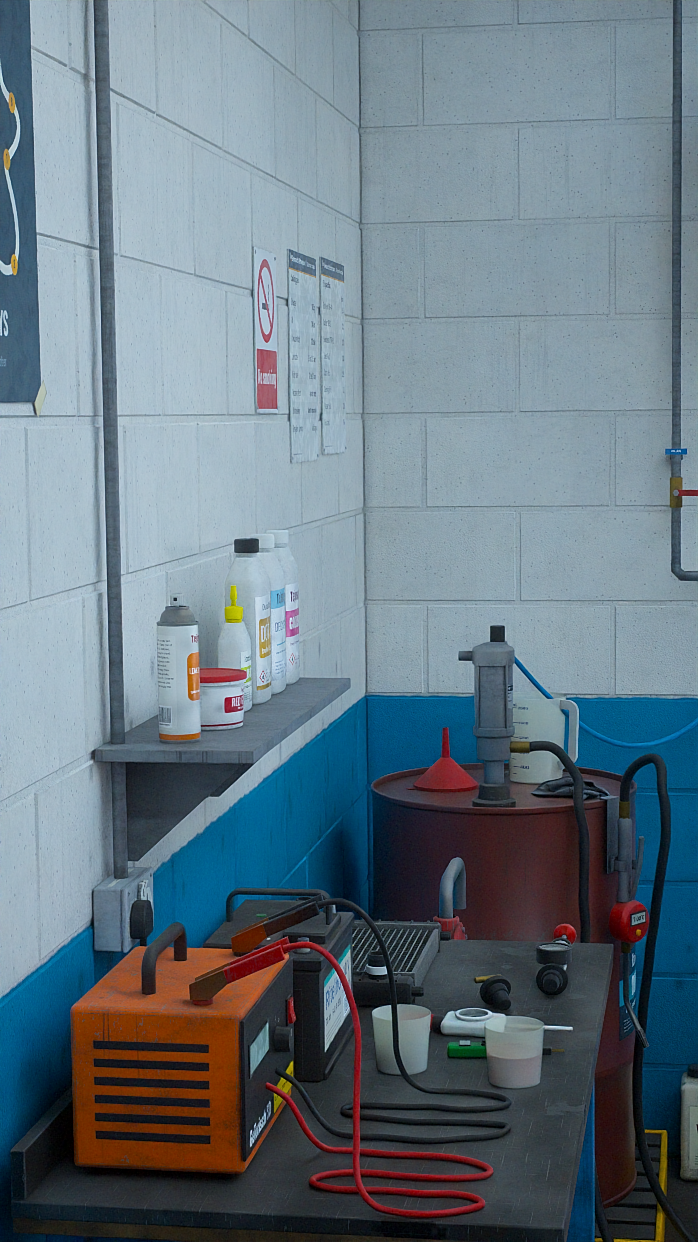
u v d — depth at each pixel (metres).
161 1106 2.541
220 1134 2.533
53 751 2.722
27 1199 2.500
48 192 2.693
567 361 5.070
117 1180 2.559
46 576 2.693
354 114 5.023
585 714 5.146
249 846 3.895
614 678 5.129
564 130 5.019
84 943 2.862
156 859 3.239
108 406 2.889
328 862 4.716
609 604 5.114
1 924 2.523
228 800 3.726
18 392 2.570
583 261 5.041
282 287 4.178
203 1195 2.506
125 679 3.060
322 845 4.642
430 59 5.054
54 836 2.728
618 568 5.099
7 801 2.554
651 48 4.969
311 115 4.481
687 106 4.969
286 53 4.209
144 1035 2.536
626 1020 4.597
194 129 3.458
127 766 3.037
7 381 2.530
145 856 3.175
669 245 5.006
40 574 2.669
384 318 5.133
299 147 4.350
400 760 5.231
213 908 3.613
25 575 2.608
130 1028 2.538
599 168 5.015
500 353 5.094
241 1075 2.520
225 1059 2.523
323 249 4.623
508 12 5.014
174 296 3.333
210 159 3.571
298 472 4.351
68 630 2.784
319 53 4.570
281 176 4.166
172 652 2.920
